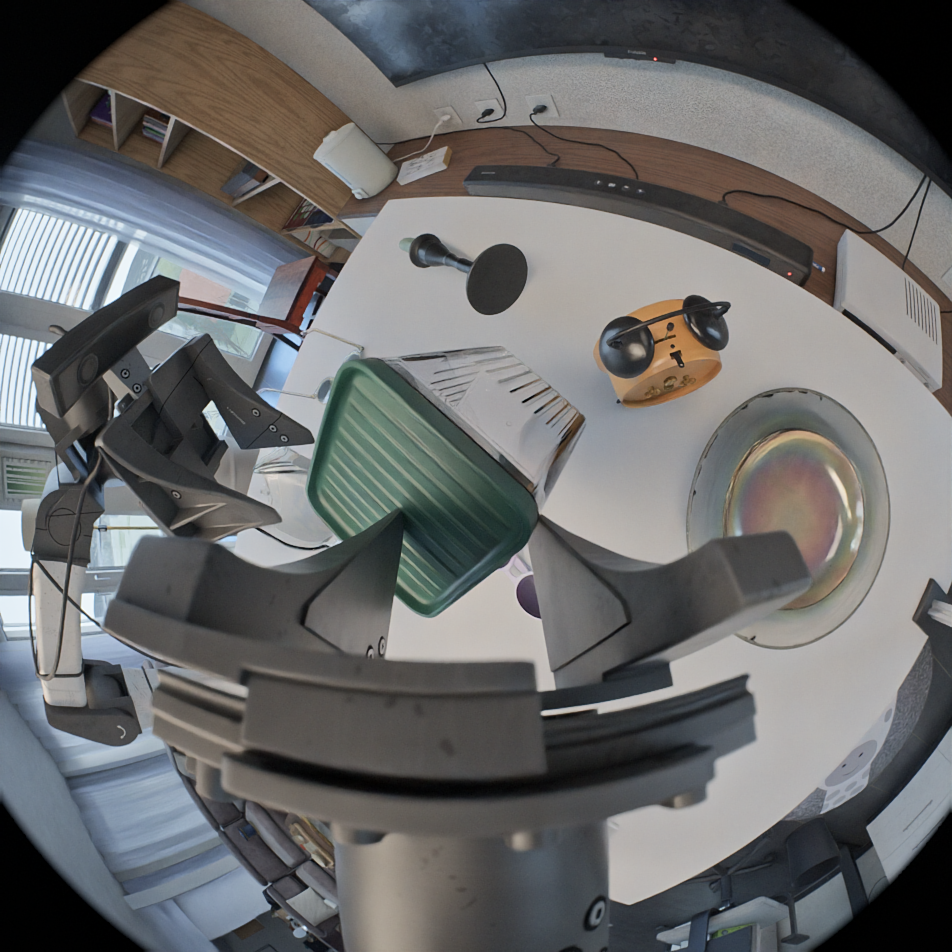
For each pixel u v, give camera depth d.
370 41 0.282
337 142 0.578
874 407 0.190
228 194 0.948
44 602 0.095
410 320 0.464
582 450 0.350
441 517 0.136
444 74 0.451
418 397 0.118
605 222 0.342
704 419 0.294
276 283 1.236
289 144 0.622
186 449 0.171
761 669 0.241
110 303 0.095
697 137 0.377
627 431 0.330
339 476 0.158
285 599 0.051
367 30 0.238
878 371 0.183
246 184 0.766
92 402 0.124
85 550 0.135
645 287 0.322
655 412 0.317
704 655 0.275
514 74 0.408
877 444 0.189
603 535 0.335
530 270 0.385
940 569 0.115
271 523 0.178
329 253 1.622
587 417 0.349
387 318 0.486
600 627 0.071
